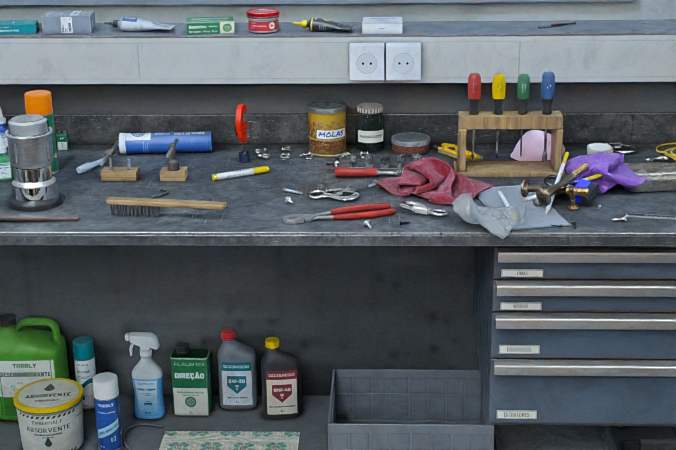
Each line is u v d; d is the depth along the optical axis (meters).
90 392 3.397
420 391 3.255
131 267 3.414
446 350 3.461
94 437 3.265
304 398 3.455
